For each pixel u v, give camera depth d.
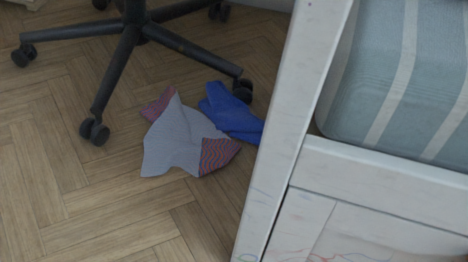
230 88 1.059
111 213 0.833
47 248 0.786
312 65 0.410
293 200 0.567
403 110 0.445
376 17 0.475
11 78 1.092
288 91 0.441
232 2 1.306
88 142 0.951
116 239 0.796
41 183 0.880
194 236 0.799
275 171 0.534
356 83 0.446
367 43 0.446
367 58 0.438
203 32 1.209
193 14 1.268
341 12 0.364
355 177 0.498
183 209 0.837
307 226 0.596
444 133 0.447
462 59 0.426
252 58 1.132
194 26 1.229
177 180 0.881
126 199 0.853
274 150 0.509
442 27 0.461
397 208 0.509
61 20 1.255
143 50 1.160
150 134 0.959
